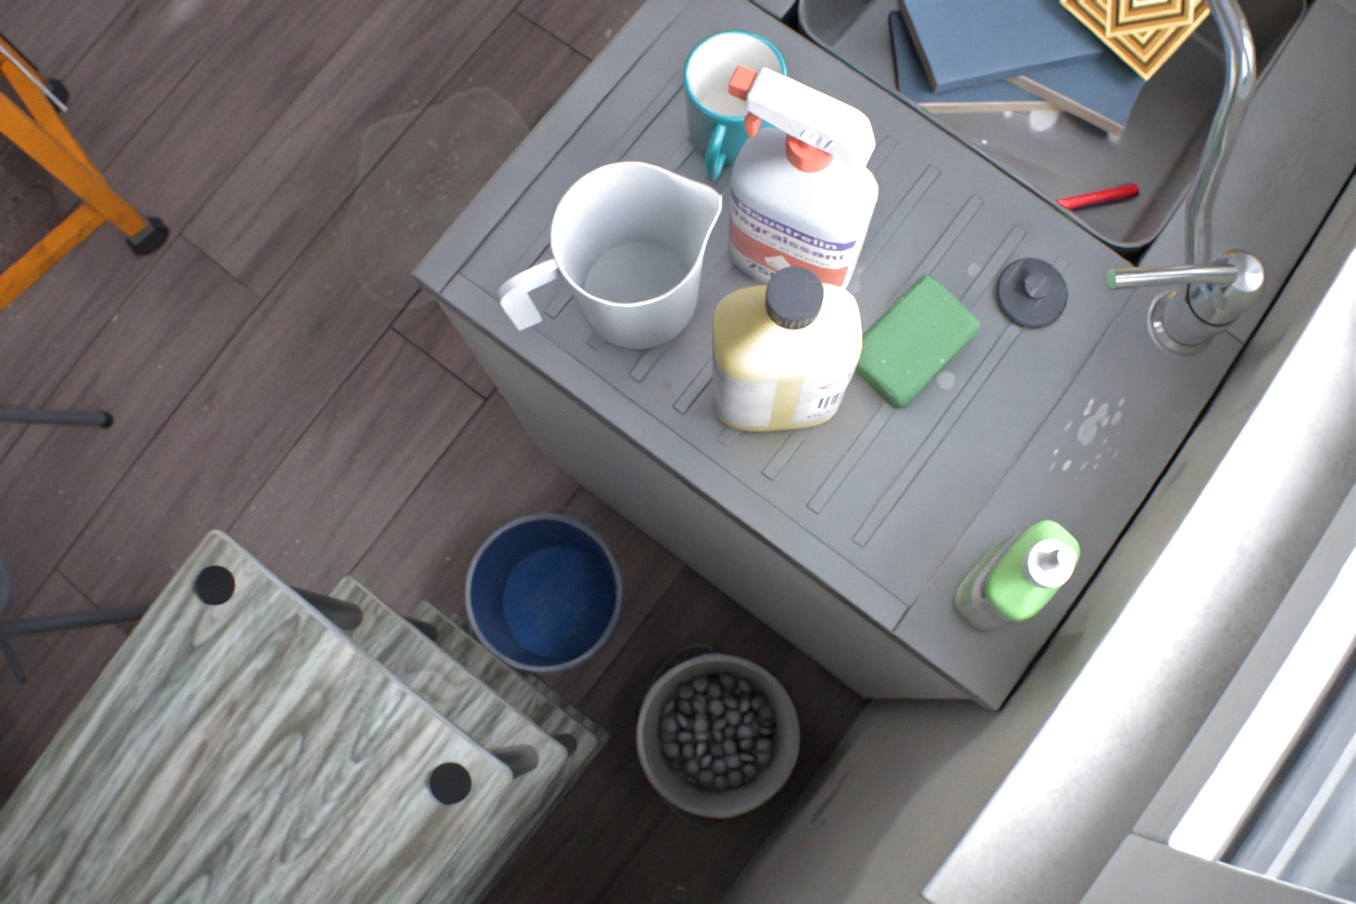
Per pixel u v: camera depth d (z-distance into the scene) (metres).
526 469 1.936
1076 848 0.772
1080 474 1.013
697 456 1.020
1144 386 1.024
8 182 2.038
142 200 2.025
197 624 0.902
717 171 1.030
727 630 1.891
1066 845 0.772
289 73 2.059
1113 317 1.039
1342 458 0.812
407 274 1.993
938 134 1.069
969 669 0.988
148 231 1.935
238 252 2.005
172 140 2.043
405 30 2.069
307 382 1.966
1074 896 0.767
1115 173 1.226
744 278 1.049
